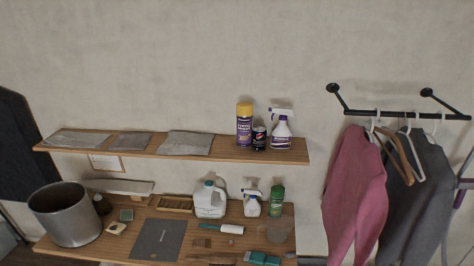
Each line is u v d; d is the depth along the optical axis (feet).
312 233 5.753
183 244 4.312
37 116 4.734
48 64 4.113
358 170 3.233
